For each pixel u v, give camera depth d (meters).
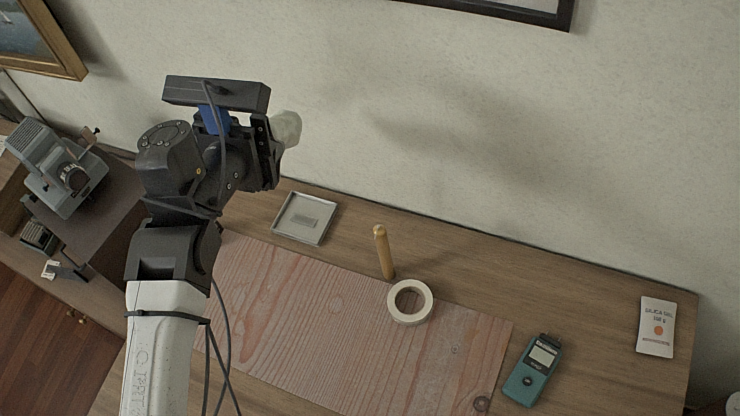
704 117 0.544
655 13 0.466
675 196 0.683
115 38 0.908
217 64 0.862
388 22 0.639
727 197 0.632
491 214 0.932
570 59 0.571
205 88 0.469
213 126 0.542
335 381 0.858
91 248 0.952
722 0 0.413
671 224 0.738
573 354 0.829
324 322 0.918
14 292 2.063
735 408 0.869
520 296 0.899
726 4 0.414
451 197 0.937
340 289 0.949
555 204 0.826
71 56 0.923
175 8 0.768
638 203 0.733
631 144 0.641
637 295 0.866
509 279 0.920
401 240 0.991
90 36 0.935
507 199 0.871
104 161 1.076
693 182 0.642
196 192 0.507
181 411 0.416
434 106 0.745
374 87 0.761
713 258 0.758
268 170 0.603
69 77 0.974
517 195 0.849
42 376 1.824
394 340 0.884
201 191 0.511
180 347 0.429
